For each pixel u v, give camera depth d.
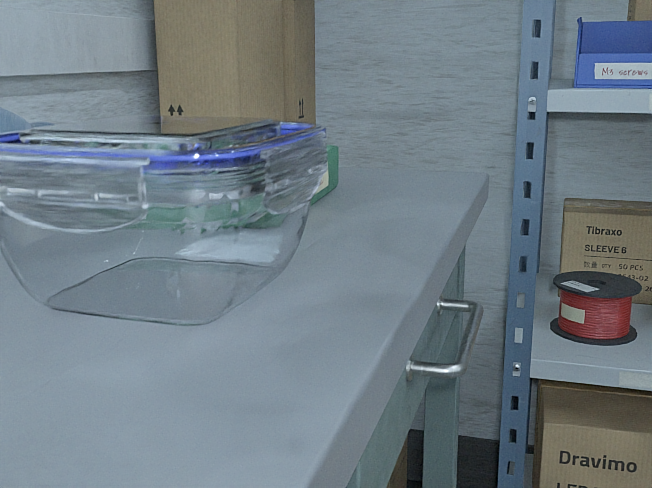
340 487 0.261
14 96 0.948
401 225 0.558
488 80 1.410
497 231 1.470
